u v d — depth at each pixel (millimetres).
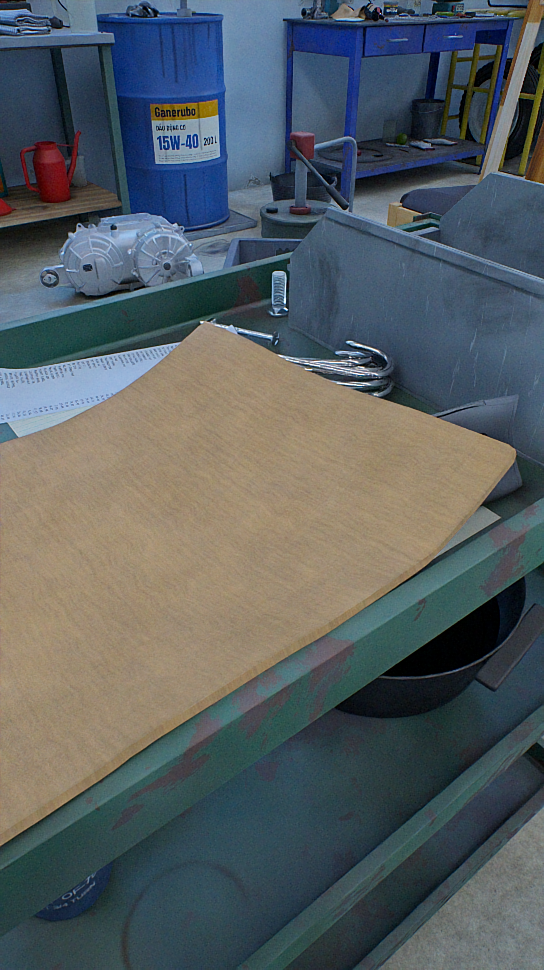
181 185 3125
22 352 541
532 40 2097
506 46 3922
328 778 603
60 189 2951
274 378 445
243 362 463
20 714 269
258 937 503
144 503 402
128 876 537
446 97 4556
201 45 2839
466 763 615
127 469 428
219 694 254
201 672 272
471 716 654
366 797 589
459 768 611
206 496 397
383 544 324
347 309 541
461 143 4293
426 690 598
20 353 540
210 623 312
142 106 2919
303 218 2333
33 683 288
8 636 316
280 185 3214
